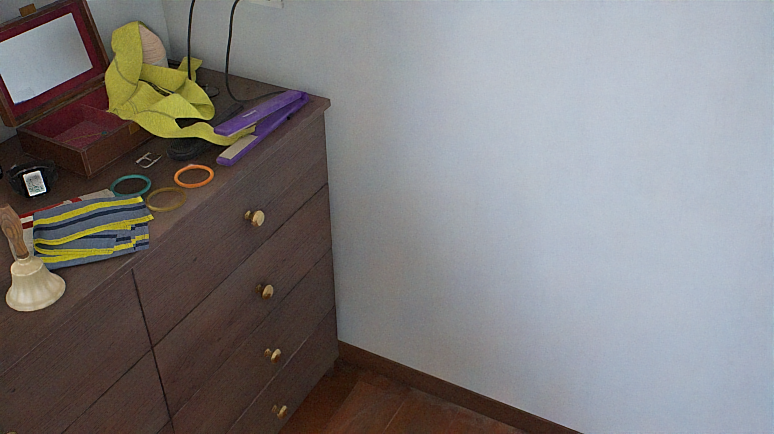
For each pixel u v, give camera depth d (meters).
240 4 1.690
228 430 1.671
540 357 1.831
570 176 1.529
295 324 1.813
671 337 1.621
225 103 1.632
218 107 1.618
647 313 1.617
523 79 1.464
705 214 1.436
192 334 1.444
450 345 1.957
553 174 1.545
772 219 1.380
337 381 2.131
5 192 1.368
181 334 1.413
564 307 1.715
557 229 1.611
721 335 1.560
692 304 1.553
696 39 1.276
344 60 1.638
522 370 1.883
